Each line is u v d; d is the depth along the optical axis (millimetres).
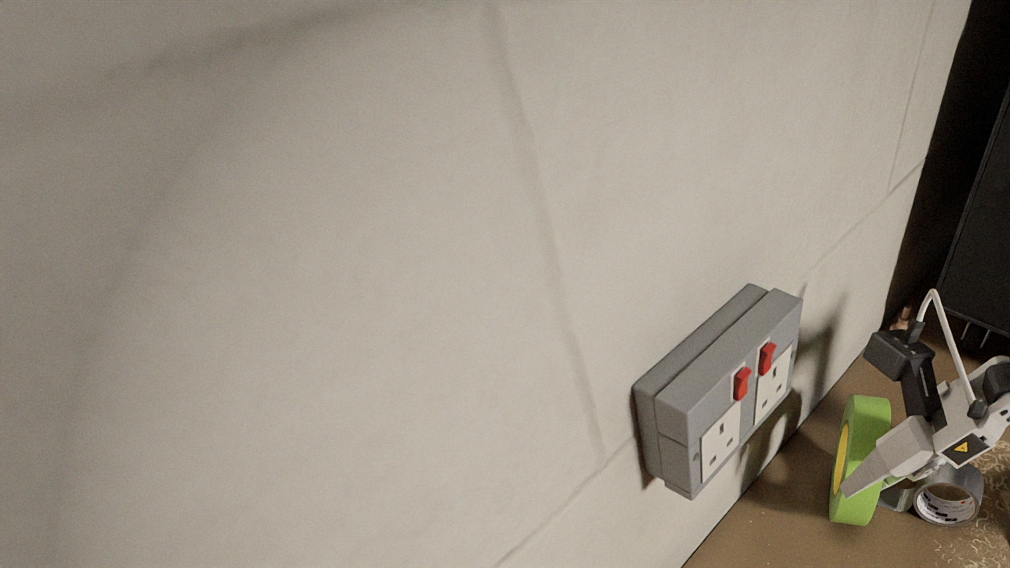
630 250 292
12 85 114
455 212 204
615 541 435
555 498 341
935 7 460
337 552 231
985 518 641
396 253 193
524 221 230
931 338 813
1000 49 663
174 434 165
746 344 374
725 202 343
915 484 664
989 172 587
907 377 459
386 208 184
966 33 546
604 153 248
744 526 618
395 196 185
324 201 169
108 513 161
